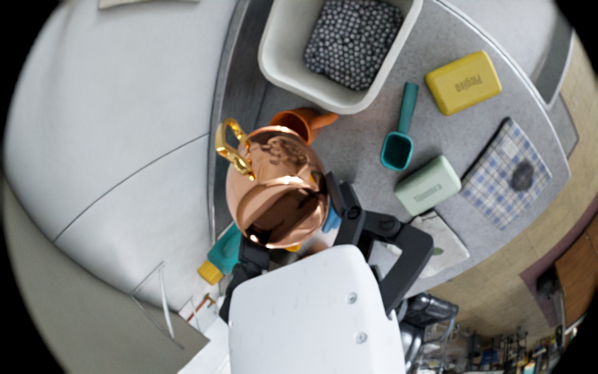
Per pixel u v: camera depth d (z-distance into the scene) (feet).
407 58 0.654
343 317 0.210
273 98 1.064
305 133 1.086
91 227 0.420
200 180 1.127
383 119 0.863
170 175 0.831
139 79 0.395
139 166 0.602
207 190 1.280
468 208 0.850
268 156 0.416
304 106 1.011
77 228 0.338
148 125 0.547
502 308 4.018
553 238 1.989
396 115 0.822
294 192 0.401
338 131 1.006
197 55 0.551
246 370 0.205
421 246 0.255
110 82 0.295
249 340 0.249
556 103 1.072
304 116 0.871
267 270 0.514
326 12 0.622
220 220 1.638
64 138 0.207
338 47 0.696
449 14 0.431
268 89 1.044
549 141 0.386
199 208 1.305
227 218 1.779
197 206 1.262
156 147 0.649
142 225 0.770
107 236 0.529
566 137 1.116
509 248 3.135
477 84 0.481
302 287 0.279
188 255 1.521
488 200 0.735
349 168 1.095
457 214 0.903
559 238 1.795
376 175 1.039
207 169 1.135
